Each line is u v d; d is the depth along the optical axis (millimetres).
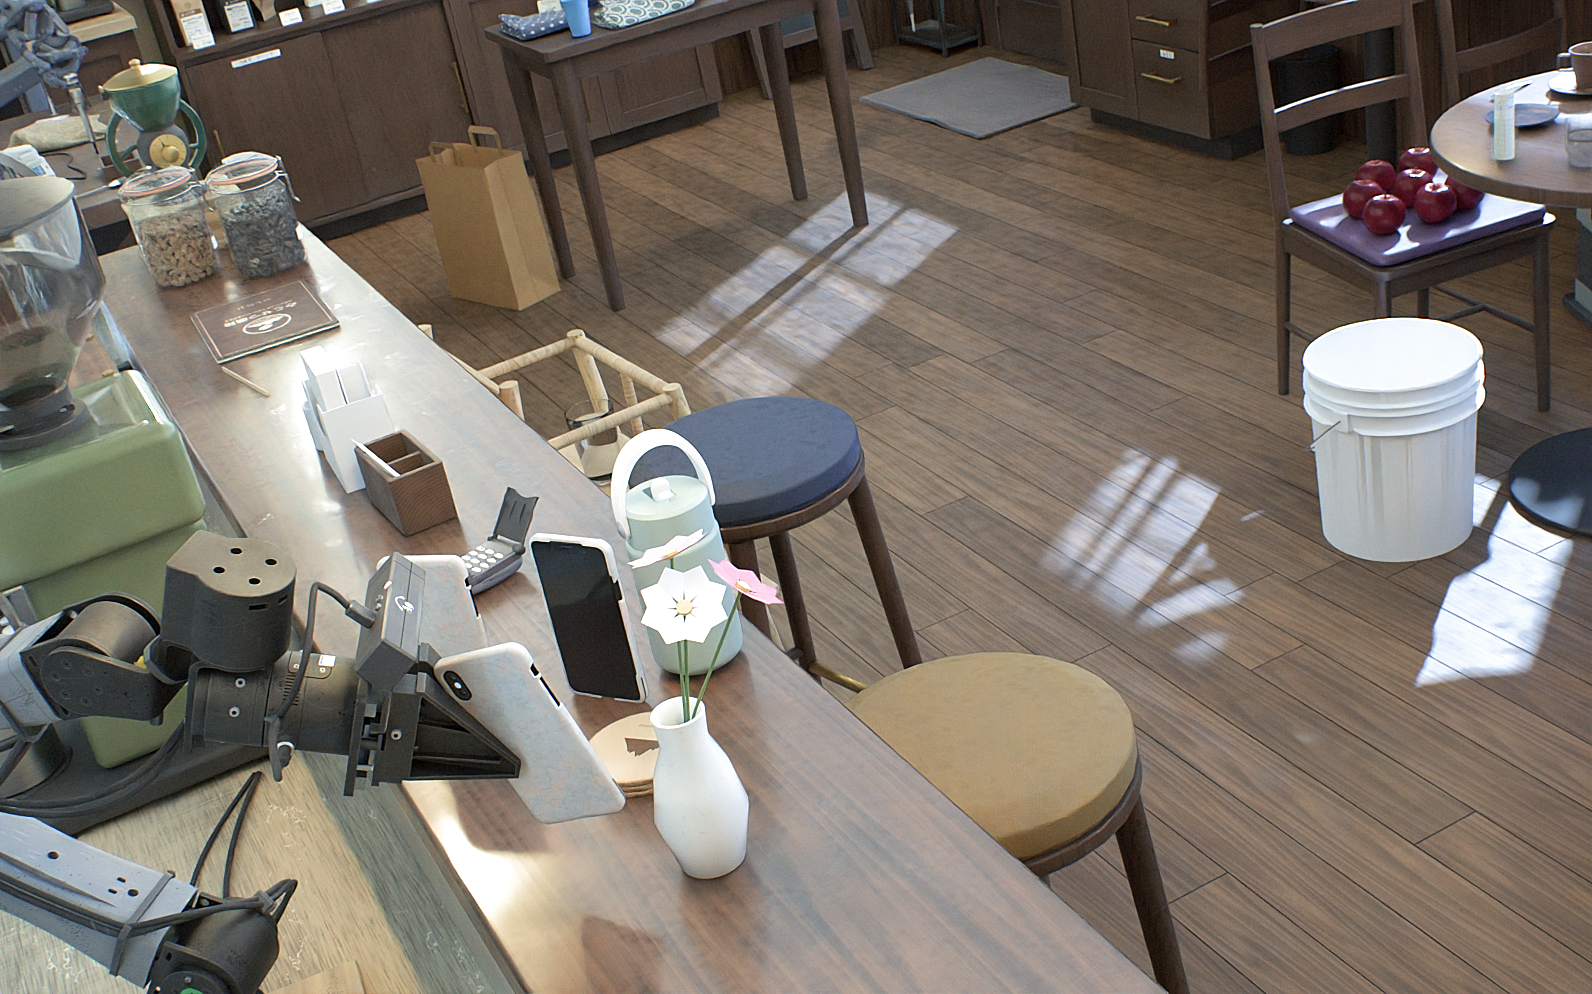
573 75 4927
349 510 1857
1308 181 5198
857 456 2544
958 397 4339
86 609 1189
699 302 5181
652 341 4982
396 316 2345
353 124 6194
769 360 4729
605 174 6438
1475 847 2686
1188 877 2735
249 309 2445
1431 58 5062
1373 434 3265
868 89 6821
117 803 1253
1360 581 3355
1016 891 1179
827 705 1403
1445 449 3284
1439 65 5045
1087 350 4448
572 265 5540
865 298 4992
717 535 1433
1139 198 5311
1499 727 2919
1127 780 1809
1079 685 1904
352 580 1720
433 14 6194
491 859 1304
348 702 1172
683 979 1160
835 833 1264
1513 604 3209
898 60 7110
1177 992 1949
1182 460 3877
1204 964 2572
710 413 2663
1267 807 2844
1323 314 4398
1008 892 1180
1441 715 2971
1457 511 3363
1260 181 5264
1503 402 3860
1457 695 3010
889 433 4232
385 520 1822
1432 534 3360
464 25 6234
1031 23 6740
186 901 1300
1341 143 5428
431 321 5421
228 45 5897
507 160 5254
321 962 1493
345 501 1878
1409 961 2510
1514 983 2443
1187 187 5323
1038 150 5853
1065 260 4987
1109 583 3497
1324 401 3322
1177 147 5648
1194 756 2987
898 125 6354
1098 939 1128
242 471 1991
